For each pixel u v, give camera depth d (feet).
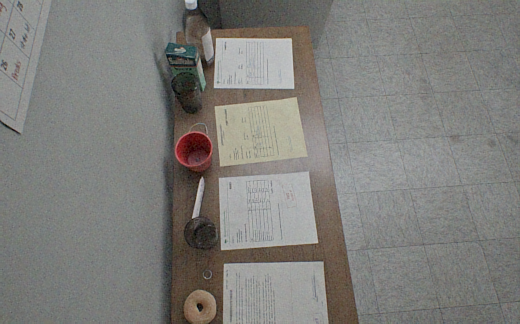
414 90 6.303
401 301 4.919
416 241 5.251
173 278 2.727
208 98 3.371
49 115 1.249
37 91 1.184
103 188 1.685
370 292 4.958
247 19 5.480
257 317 2.628
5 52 1.021
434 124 6.039
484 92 6.313
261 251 2.820
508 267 5.127
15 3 1.083
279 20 5.557
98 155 1.652
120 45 2.070
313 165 3.120
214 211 2.940
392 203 5.475
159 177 2.818
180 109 3.318
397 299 4.928
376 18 6.950
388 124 6.022
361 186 5.575
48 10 1.274
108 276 1.676
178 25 4.268
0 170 0.978
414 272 5.075
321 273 2.752
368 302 4.906
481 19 6.988
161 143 2.965
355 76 6.399
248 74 3.485
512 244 5.259
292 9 5.345
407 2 7.131
